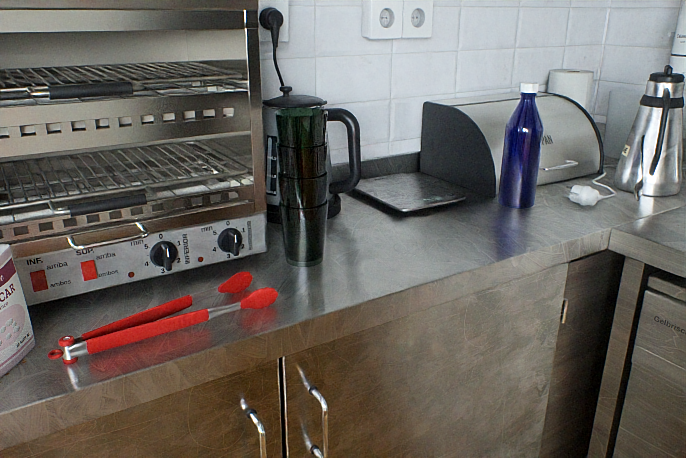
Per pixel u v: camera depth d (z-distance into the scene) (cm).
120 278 80.5
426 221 110.5
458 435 104.4
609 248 109.0
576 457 136.6
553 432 126.8
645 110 124.2
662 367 106.9
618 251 107.6
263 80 117.6
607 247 109.4
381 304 82.0
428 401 96.8
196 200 93.4
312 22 119.7
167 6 73.0
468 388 101.7
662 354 106.1
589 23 165.5
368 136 135.8
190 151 107.5
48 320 75.1
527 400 113.3
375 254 95.6
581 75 149.6
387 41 130.7
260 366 75.7
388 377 89.6
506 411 110.5
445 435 102.2
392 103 136.9
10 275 63.9
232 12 77.8
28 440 60.4
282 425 82.0
